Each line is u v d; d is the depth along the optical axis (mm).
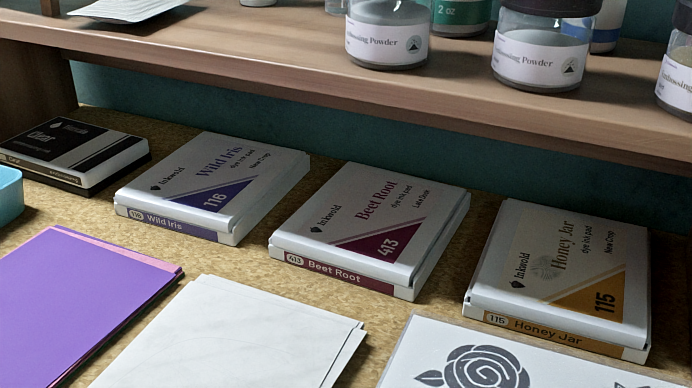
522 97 264
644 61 310
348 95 289
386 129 455
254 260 368
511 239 359
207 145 459
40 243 368
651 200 398
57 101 536
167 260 366
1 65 476
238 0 404
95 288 333
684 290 348
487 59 307
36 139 462
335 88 290
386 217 378
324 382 277
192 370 280
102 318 312
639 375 273
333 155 486
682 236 395
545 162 416
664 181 388
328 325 308
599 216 418
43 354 290
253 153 449
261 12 378
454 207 392
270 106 489
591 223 375
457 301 338
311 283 350
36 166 436
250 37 333
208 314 313
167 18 365
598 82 282
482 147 430
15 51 485
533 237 361
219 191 402
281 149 455
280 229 365
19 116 503
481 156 434
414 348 287
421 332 296
